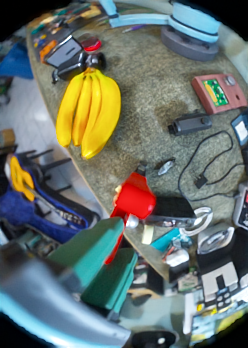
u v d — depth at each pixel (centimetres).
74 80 15.9
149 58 16.5
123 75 19.5
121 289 5.6
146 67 17.7
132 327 30.6
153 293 49.9
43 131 119.1
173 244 27.3
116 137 24.7
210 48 7.3
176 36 8.7
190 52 11.1
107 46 16.4
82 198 133.9
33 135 125.1
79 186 129.3
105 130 17.5
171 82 17.9
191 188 24.2
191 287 23.6
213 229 23.7
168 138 22.3
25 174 68.7
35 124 119.1
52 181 138.8
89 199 131.7
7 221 52.2
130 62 17.8
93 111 20.1
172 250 27.0
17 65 42.6
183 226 18.6
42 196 69.8
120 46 16.0
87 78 15.8
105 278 6.8
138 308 52.9
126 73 19.2
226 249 20.5
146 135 23.2
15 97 113.4
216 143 19.7
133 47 15.7
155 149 23.7
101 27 12.3
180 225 18.6
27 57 44.5
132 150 24.8
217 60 10.7
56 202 68.6
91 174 28.9
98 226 9.2
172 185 25.1
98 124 17.2
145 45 14.8
